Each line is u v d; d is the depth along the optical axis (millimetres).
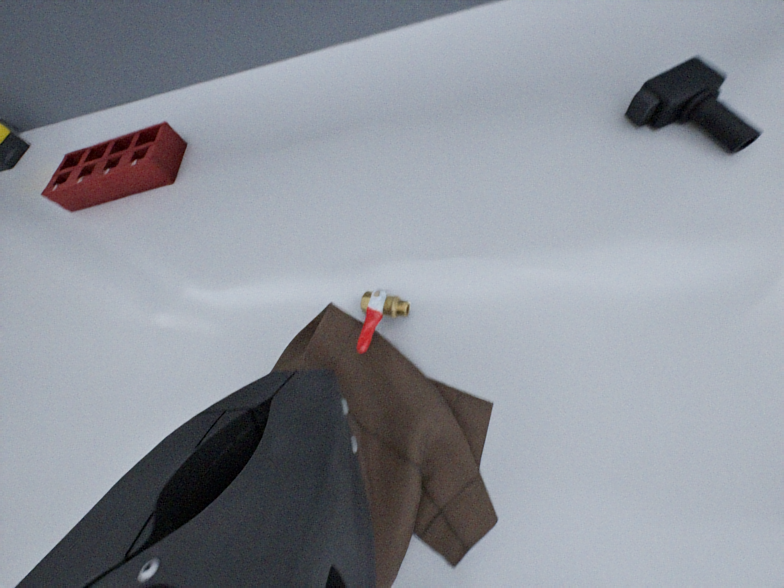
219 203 414
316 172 393
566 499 197
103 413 312
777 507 173
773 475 179
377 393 241
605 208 276
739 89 296
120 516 84
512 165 322
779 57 300
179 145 482
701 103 271
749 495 178
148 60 555
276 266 341
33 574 74
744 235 239
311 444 98
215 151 471
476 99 380
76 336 370
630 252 254
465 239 298
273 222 373
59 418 323
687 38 340
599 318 238
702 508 180
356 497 115
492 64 401
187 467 99
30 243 486
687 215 256
